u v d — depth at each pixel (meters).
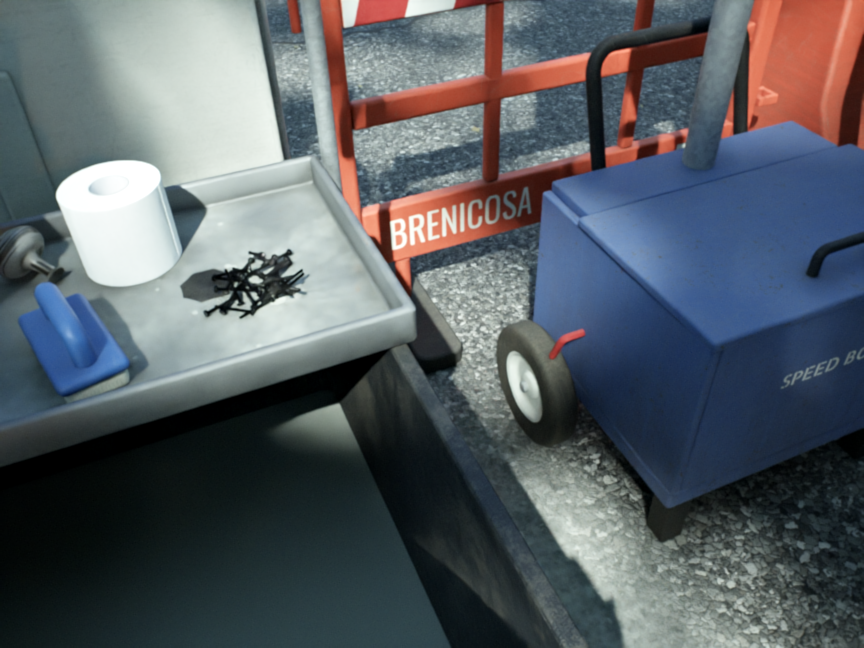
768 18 1.540
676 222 1.053
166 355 0.765
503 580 0.625
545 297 1.254
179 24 1.048
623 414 1.117
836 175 1.137
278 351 0.715
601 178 1.156
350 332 0.737
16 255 0.835
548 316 1.264
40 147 1.062
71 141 1.074
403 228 1.496
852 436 1.285
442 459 0.703
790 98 1.700
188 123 1.124
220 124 1.143
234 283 0.852
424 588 0.977
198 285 0.850
